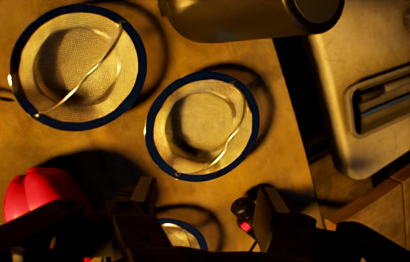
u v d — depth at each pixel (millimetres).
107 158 388
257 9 275
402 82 590
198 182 437
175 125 409
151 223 119
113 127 383
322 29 282
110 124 381
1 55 321
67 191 325
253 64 426
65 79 352
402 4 575
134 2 358
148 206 154
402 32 589
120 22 333
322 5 276
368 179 1471
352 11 537
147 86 386
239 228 478
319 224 533
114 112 355
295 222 143
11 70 308
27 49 330
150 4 364
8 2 310
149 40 374
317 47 537
